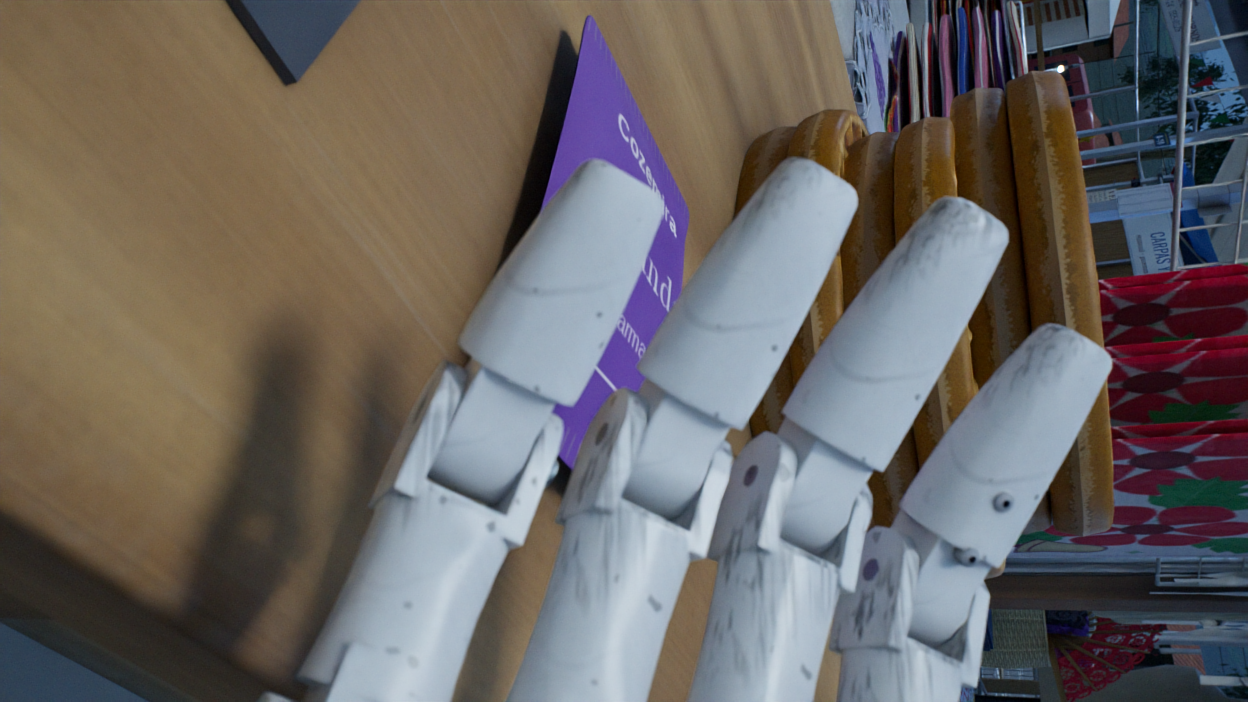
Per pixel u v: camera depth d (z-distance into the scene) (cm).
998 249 10.7
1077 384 11.0
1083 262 27.7
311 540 12.6
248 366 11.9
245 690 12.3
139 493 10.3
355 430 13.6
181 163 11.2
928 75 106.7
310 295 13.0
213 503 11.2
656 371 10.1
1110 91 979.6
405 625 8.4
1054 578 139.7
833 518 11.0
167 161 11.0
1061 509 31.2
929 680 10.8
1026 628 193.9
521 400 9.4
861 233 30.3
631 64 25.2
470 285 16.8
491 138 18.0
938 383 27.8
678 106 28.5
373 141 14.7
